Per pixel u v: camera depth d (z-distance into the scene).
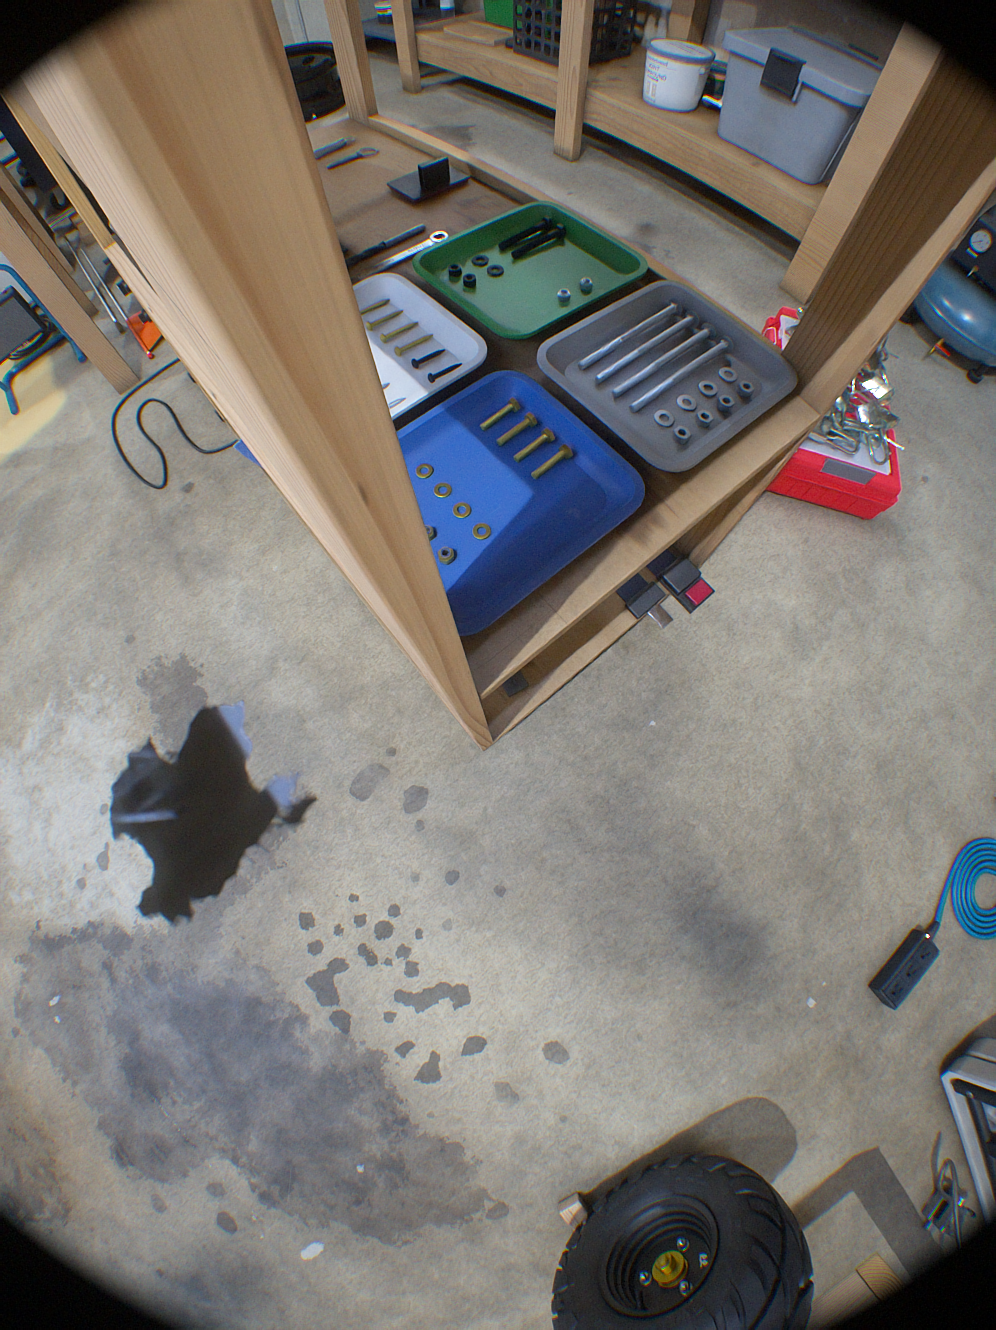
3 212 0.645
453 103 1.468
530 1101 0.655
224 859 0.761
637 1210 0.530
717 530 0.624
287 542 0.923
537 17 1.137
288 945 0.725
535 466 0.375
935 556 0.902
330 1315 0.533
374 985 0.708
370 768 0.804
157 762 0.807
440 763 0.805
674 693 0.832
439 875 0.756
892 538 0.914
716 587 0.885
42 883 0.743
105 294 1.187
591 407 0.368
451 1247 0.580
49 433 1.034
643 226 1.199
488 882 0.752
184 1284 0.536
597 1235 0.511
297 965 0.716
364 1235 0.585
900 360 1.063
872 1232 0.549
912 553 0.904
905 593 0.879
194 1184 0.601
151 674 0.853
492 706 0.669
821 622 0.864
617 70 1.150
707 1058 0.666
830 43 0.812
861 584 0.885
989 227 0.760
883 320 0.296
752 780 0.788
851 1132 0.613
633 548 0.357
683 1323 0.330
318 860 0.763
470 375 0.406
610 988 0.703
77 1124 0.619
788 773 0.790
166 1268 0.544
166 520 0.945
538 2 1.091
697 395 0.395
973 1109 0.548
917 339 1.090
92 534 0.942
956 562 0.899
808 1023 0.674
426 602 0.147
